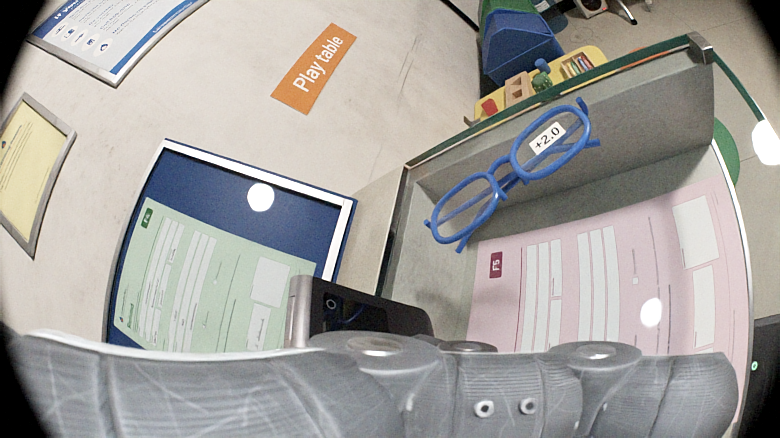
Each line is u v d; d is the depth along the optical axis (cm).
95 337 14.1
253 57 41.7
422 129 67.9
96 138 18.7
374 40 65.1
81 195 16.5
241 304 27.4
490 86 106.5
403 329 15.0
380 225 29.2
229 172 31.9
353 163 52.3
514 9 66.6
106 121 20.2
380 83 62.3
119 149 22.8
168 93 29.6
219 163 30.7
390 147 59.4
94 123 17.9
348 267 31.6
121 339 17.2
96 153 19.0
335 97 52.8
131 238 22.8
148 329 20.4
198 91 33.8
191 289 25.2
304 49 49.9
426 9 92.6
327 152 49.1
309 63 49.9
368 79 60.0
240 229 30.3
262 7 43.8
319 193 34.7
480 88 98.5
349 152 52.3
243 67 40.1
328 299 13.0
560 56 61.3
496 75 77.2
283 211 33.2
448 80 83.5
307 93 48.4
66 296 11.0
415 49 76.5
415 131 66.0
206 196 29.6
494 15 68.7
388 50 67.7
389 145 59.4
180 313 23.5
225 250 28.7
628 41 74.3
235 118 38.4
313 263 32.4
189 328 23.4
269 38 44.5
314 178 46.4
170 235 25.9
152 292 22.4
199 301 25.2
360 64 59.5
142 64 24.7
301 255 32.2
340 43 56.7
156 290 22.8
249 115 40.2
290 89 46.0
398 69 68.1
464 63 96.5
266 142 41.7
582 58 49.8
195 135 33.2
